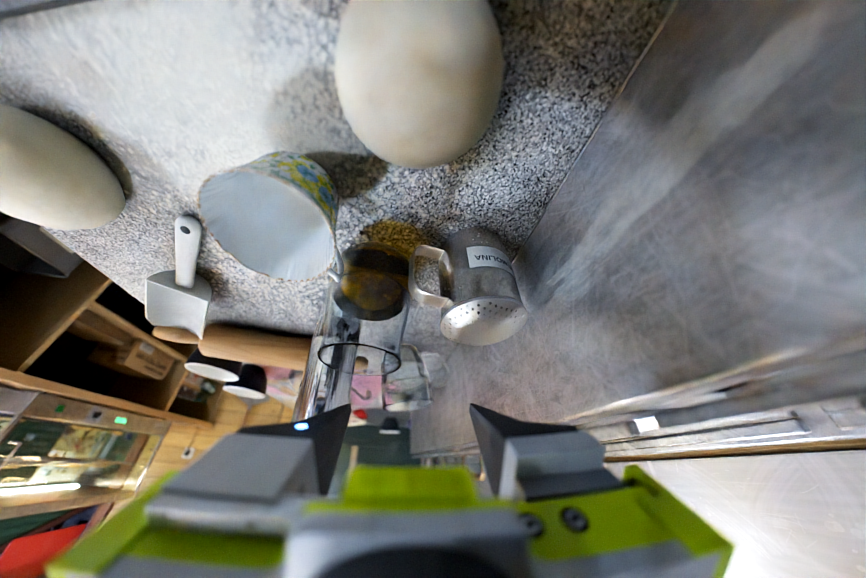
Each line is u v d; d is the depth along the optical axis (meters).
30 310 0.846
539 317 0.189
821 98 0.052
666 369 0.090
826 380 0.050
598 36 0.101
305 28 0.101
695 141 0.084
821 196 0.052
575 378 0.142
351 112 0.098
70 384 1.194
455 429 0.359
